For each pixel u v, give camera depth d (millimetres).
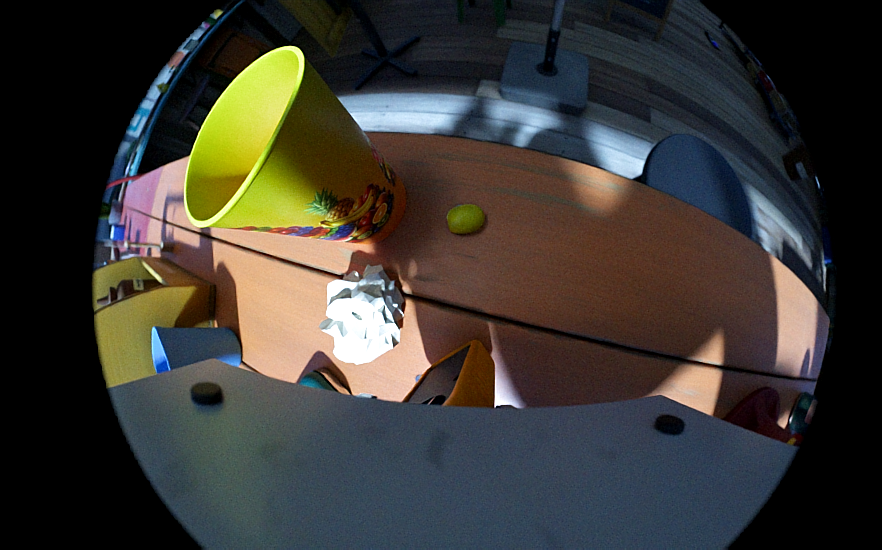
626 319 158
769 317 133
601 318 161
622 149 1013
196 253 219
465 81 1107
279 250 194
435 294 175
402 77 1152
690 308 150
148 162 537
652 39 914
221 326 211
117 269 121
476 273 171
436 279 175
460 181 171
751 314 138
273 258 197
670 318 153
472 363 114
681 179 332
